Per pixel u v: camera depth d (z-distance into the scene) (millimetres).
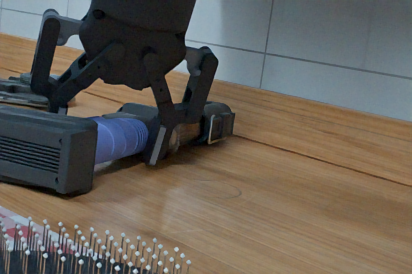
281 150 716
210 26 810
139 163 564
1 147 444
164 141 534
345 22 680
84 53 506
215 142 709
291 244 405
